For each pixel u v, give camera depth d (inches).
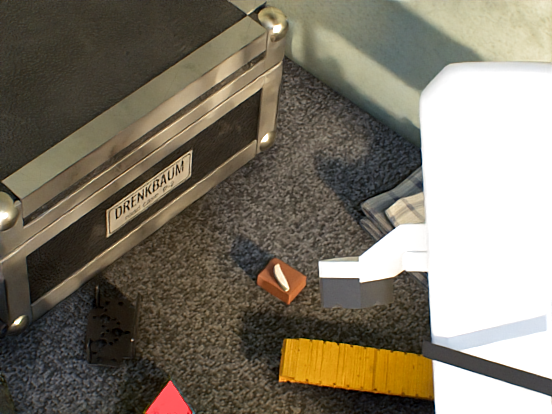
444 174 15.94
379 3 43.91
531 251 15.33
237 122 43.09
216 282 42.26
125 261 42.48
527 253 15.36
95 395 39.55
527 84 15.24
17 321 39.85
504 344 15.59
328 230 43.81
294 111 46.80
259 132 44.41
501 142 15.48
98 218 40.15
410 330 41.73
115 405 39.40
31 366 39.97
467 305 15.85
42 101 38.70
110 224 40.79
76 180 37.96
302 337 41.28
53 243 39.09
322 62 47.52
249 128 43.91
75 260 40.56
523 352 15.45
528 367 15.42
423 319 42.01
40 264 39.22
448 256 15.96
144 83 39.41
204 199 44.19
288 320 41.62
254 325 41.41
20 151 37.54
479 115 15.63
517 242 15.42
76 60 39.75
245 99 42.49
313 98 47.23
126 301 41.49
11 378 39.68
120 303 41.53
